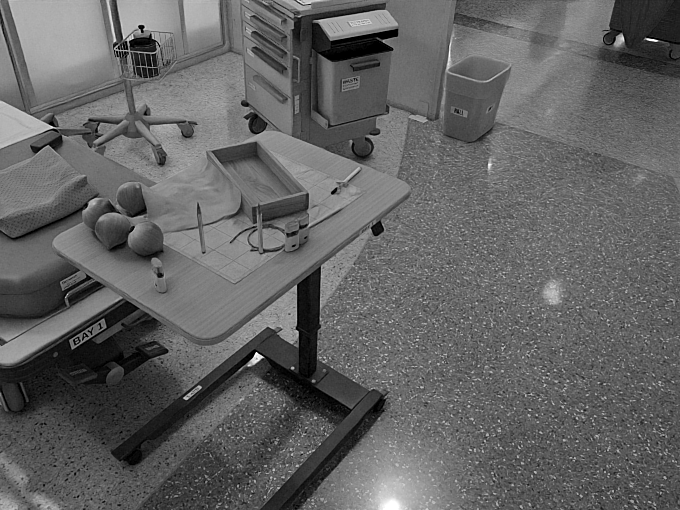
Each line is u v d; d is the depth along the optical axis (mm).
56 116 3865
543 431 2160
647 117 4156
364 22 2928
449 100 3724
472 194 3341
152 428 2019
